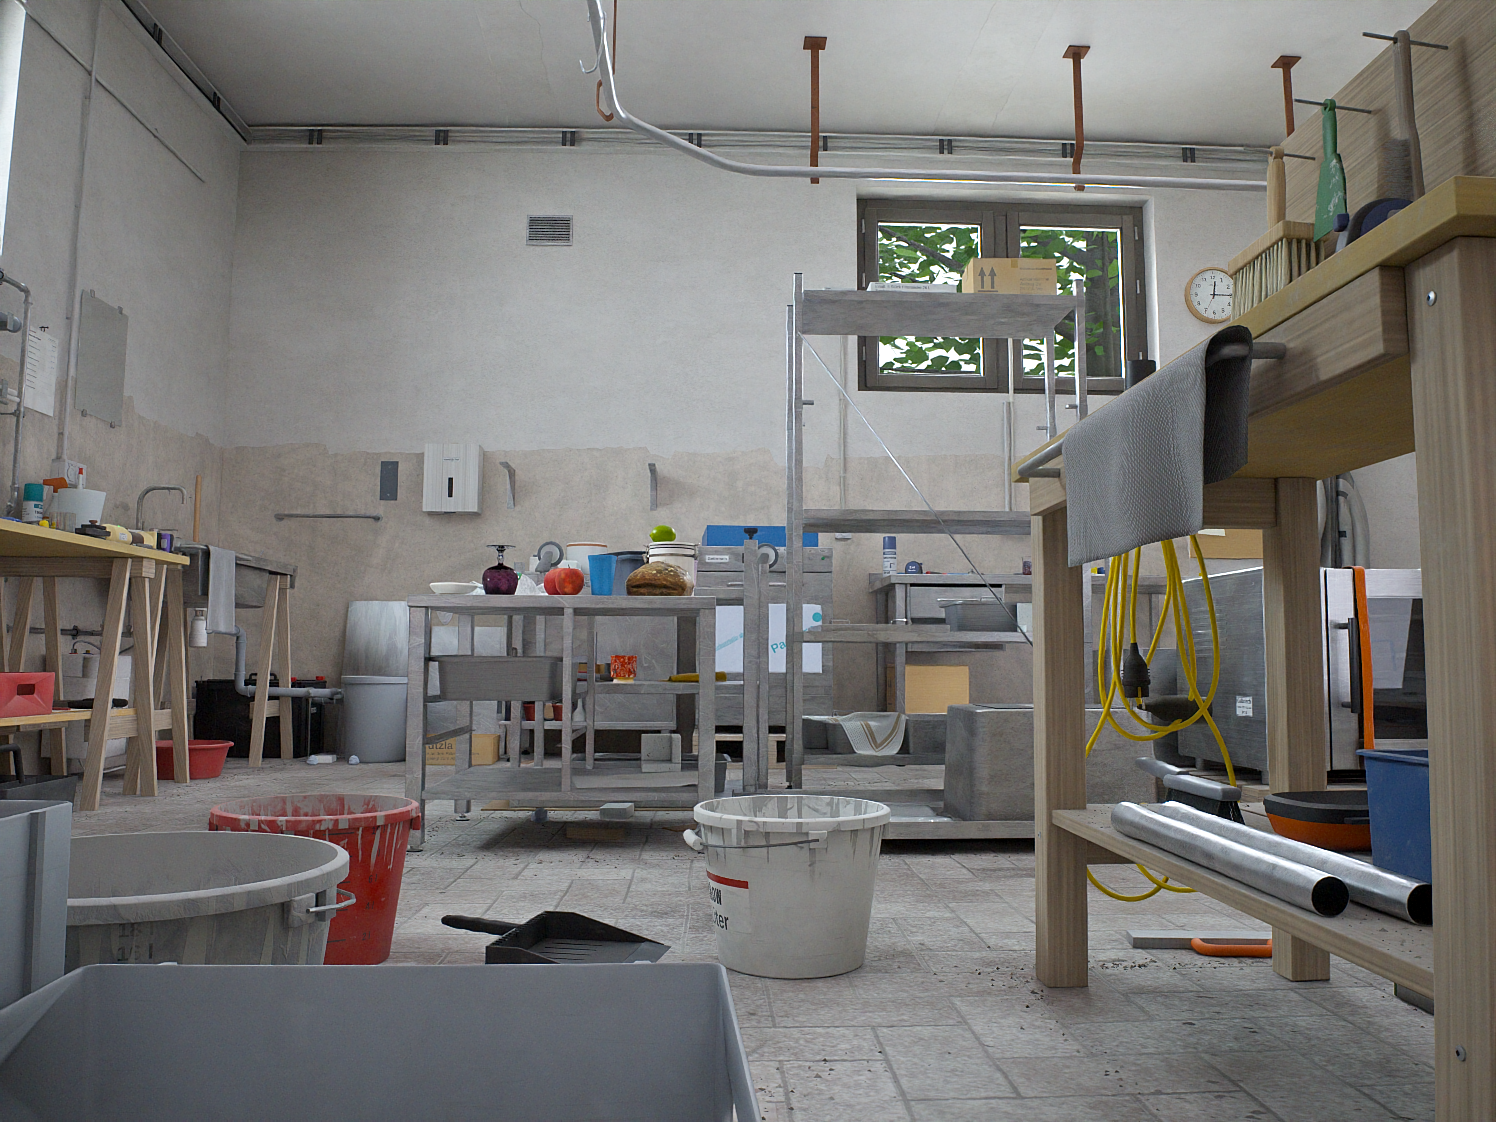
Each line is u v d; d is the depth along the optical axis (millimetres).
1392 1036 1349
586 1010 707
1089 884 2330
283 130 5833
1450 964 709
